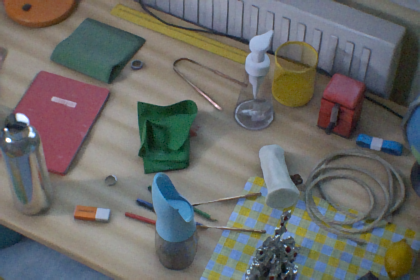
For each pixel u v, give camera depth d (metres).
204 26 1.987
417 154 1.583
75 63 1.862
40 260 2.324
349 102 1.700
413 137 1.578
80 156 1.741
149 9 1.980
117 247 1.622
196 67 1.881
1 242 2.315
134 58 1.893
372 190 1.702
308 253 1.618
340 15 1.813
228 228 1.637
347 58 1.844
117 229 1.644
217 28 1.972
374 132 1.785
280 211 1.670
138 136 1.771
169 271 1.594
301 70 1.852
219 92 1.841
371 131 1.786
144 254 1.614
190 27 1.949
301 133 1.781
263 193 1.693
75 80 1.839
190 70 1.875
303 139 1.772
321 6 1.827
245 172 1.723
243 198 1.686
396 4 1.845
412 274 1.597
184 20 2.005
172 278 1.586
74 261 2.324
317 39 1.846
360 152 1.755
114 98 1.828
